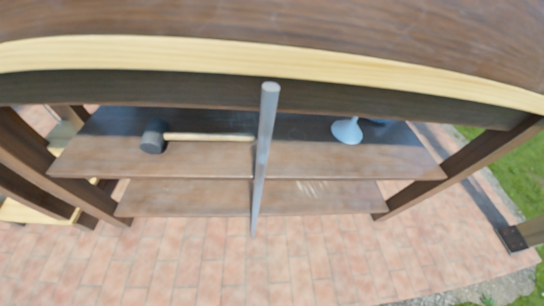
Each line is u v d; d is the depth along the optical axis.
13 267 0.611
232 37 0.179
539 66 0.208
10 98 0.255
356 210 0.829
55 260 0.665
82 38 0.164
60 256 0.678
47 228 0.733
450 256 0.880
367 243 0.885
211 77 0.269
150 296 0.652
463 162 0.536
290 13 0.165
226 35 0.177
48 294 0.590
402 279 0.793
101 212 0.628
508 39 0.182
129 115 0.587
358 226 0.937
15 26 0.139
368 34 0.182
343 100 0.319
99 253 0.713
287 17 0.167
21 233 0.697
